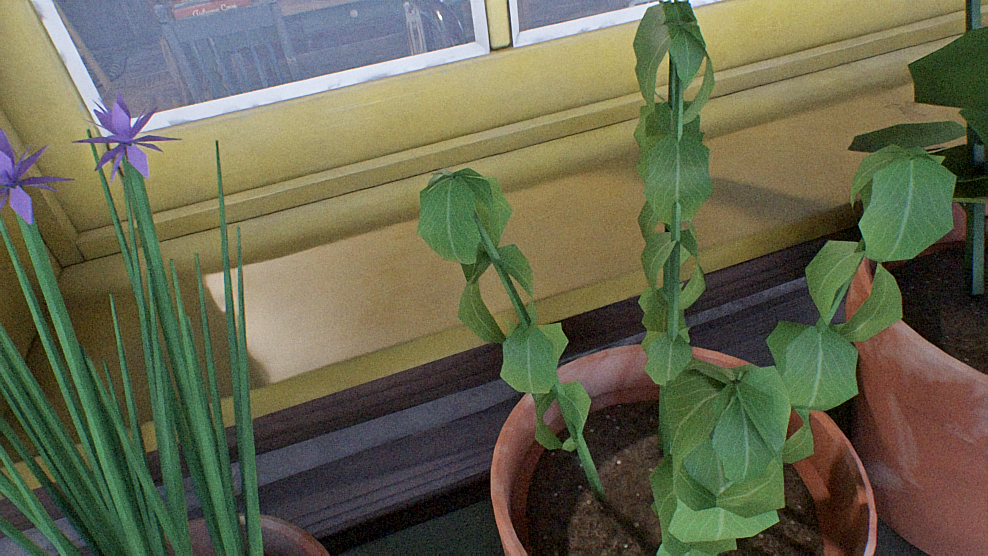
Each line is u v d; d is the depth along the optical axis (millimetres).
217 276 360
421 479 392
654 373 236
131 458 171
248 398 189
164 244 396
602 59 447
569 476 274
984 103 182
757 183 373
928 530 313
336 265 355
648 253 230
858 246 174
